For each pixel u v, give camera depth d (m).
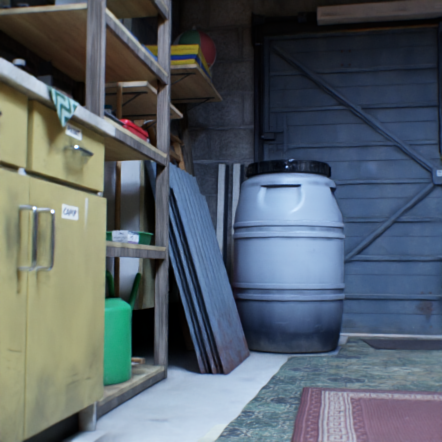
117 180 2.694
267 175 3.407
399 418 1.846
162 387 2.363
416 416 1.872
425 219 4.176
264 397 2.157
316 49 4.400
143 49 2.310
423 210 4.198
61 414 1.487
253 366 2.872
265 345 3.300
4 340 1.243
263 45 4.446
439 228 4.172
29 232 1.345
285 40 4.444
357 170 4.294
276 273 3.268
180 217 2.738
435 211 4.184
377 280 4.223
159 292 2.565
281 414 1.911
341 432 1.686
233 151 4.425
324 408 1.971
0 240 1.231
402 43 4.294
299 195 3.316
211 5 4.524
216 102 4.470
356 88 4.331
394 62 4.296
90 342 1.659
